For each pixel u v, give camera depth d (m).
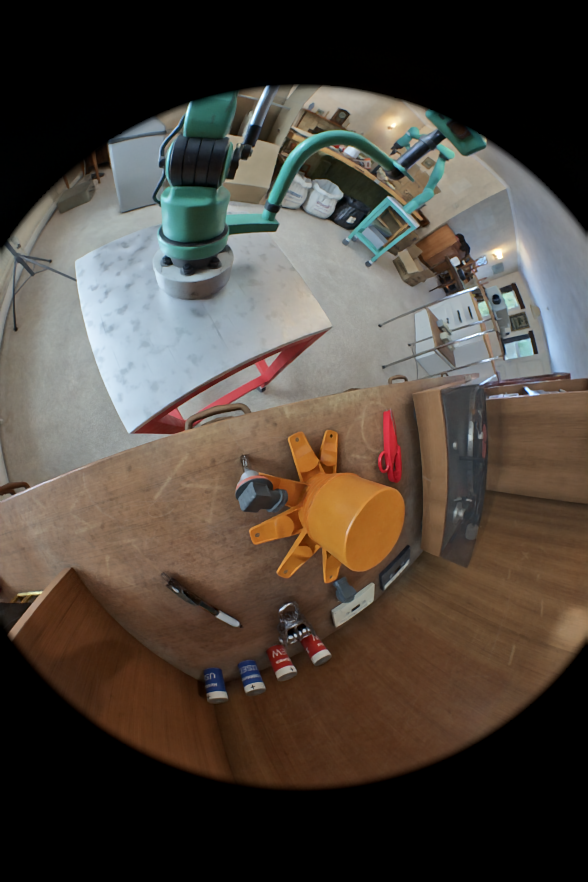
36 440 0.332
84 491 0.095
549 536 0.151
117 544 0.108
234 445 0.166
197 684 0.103
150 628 0.106
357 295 1.251
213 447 0.157
